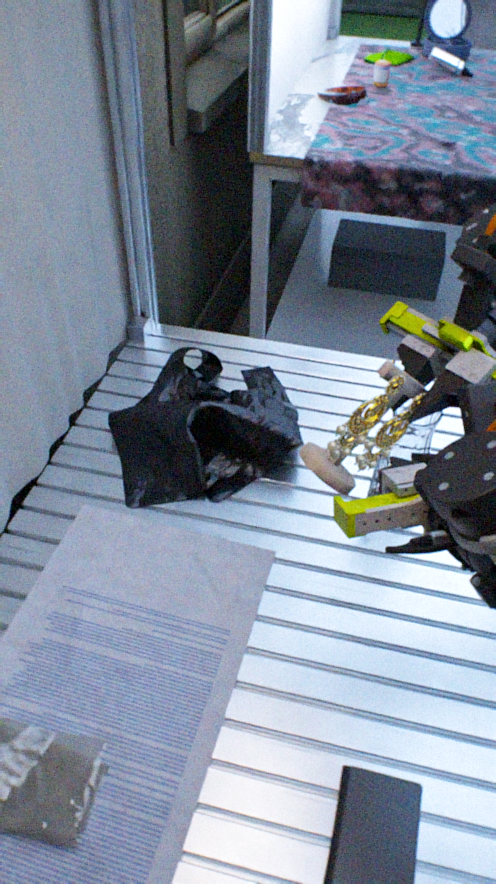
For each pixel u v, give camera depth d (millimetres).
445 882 642
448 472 401
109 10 944
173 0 1429
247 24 2320
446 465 408
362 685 792
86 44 944
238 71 1930
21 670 796
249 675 799
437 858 658
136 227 1173
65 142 940
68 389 1106
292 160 1668
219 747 735
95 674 795
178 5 1461
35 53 823
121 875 641
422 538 461
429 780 713
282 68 1890
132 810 685
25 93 822
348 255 2277
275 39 1734
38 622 844
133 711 762
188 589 886
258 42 1504
